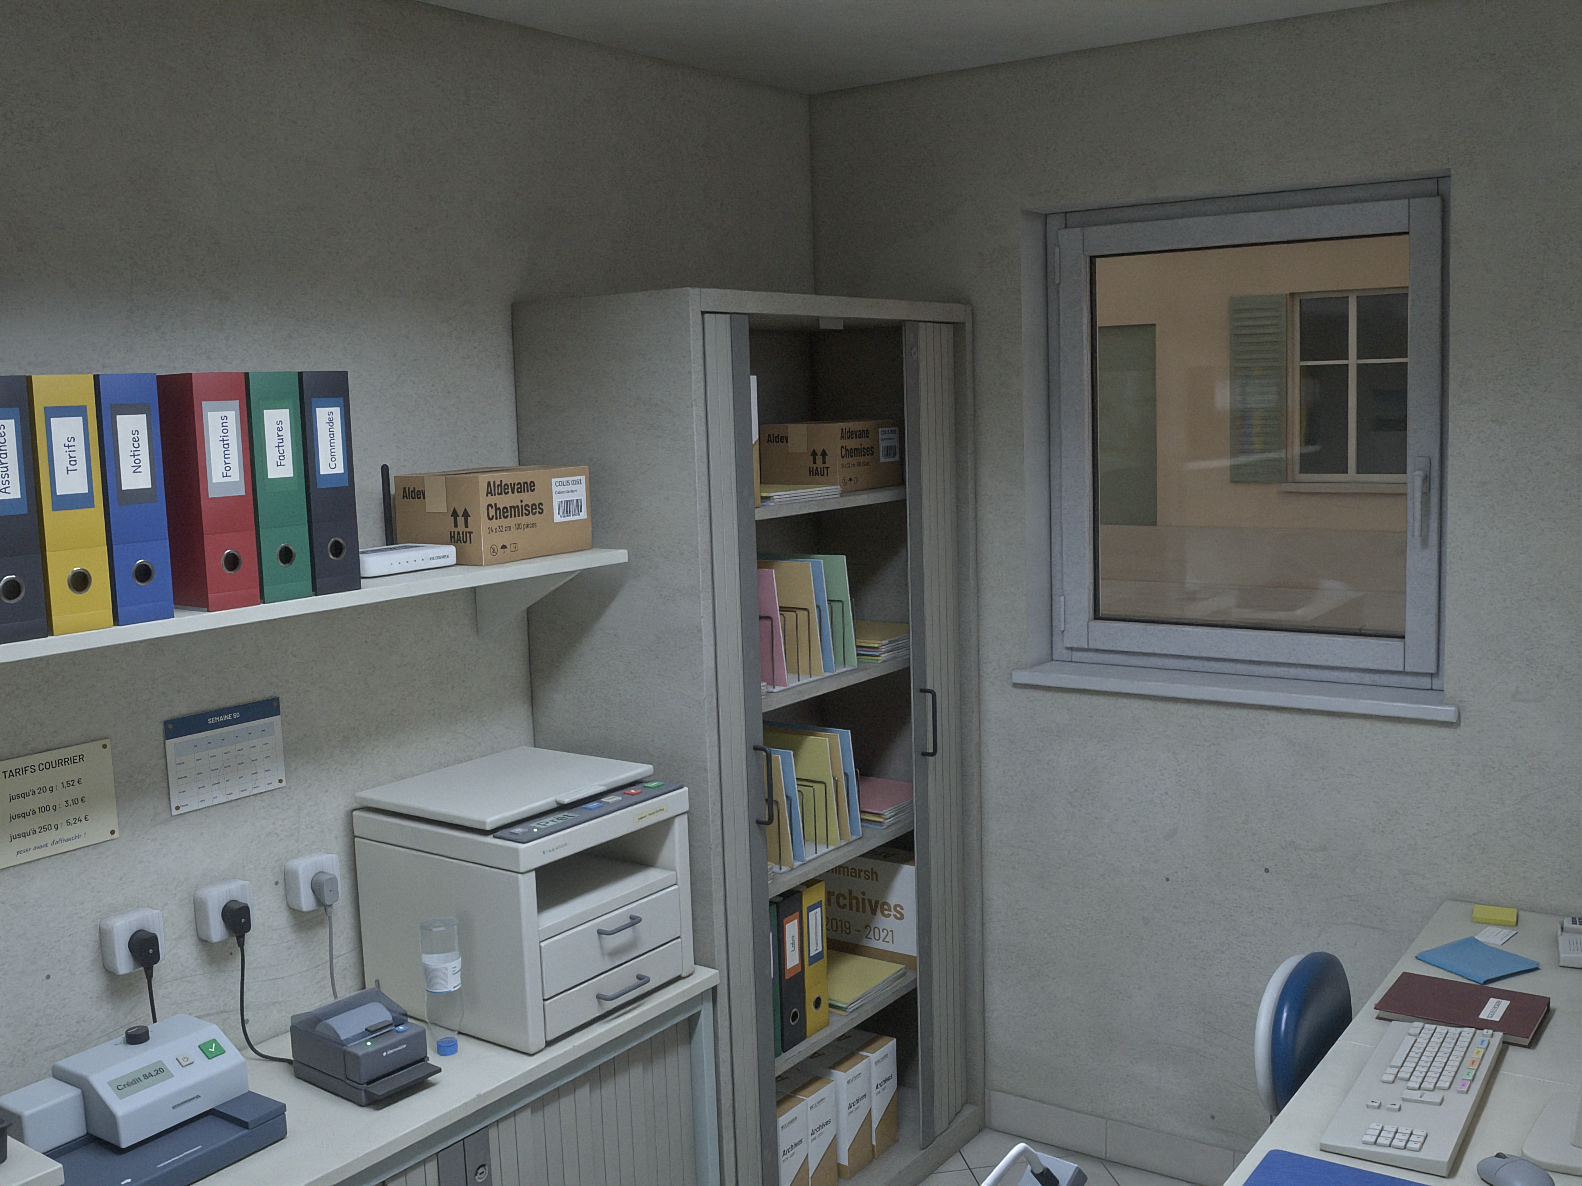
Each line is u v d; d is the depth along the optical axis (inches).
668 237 126.26
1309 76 115.40
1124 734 130.79
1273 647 126.47
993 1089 142.59
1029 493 134.39
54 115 82.84
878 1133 132.62
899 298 138.64
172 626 77.39
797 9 109.87
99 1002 87.34
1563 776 110.67
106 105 85.34
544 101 113.84
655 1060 104.60
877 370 139.04
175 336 89.74
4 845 82.23
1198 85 120.47
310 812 99.25
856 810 128.20
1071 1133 137.82
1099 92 125.32
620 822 99.00
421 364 105.35
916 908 131.30
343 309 99.71
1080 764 133.54
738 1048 110.75
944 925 135.24
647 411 105.53
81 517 73.26
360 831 100.43
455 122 106.81
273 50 94.26
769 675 119.61
